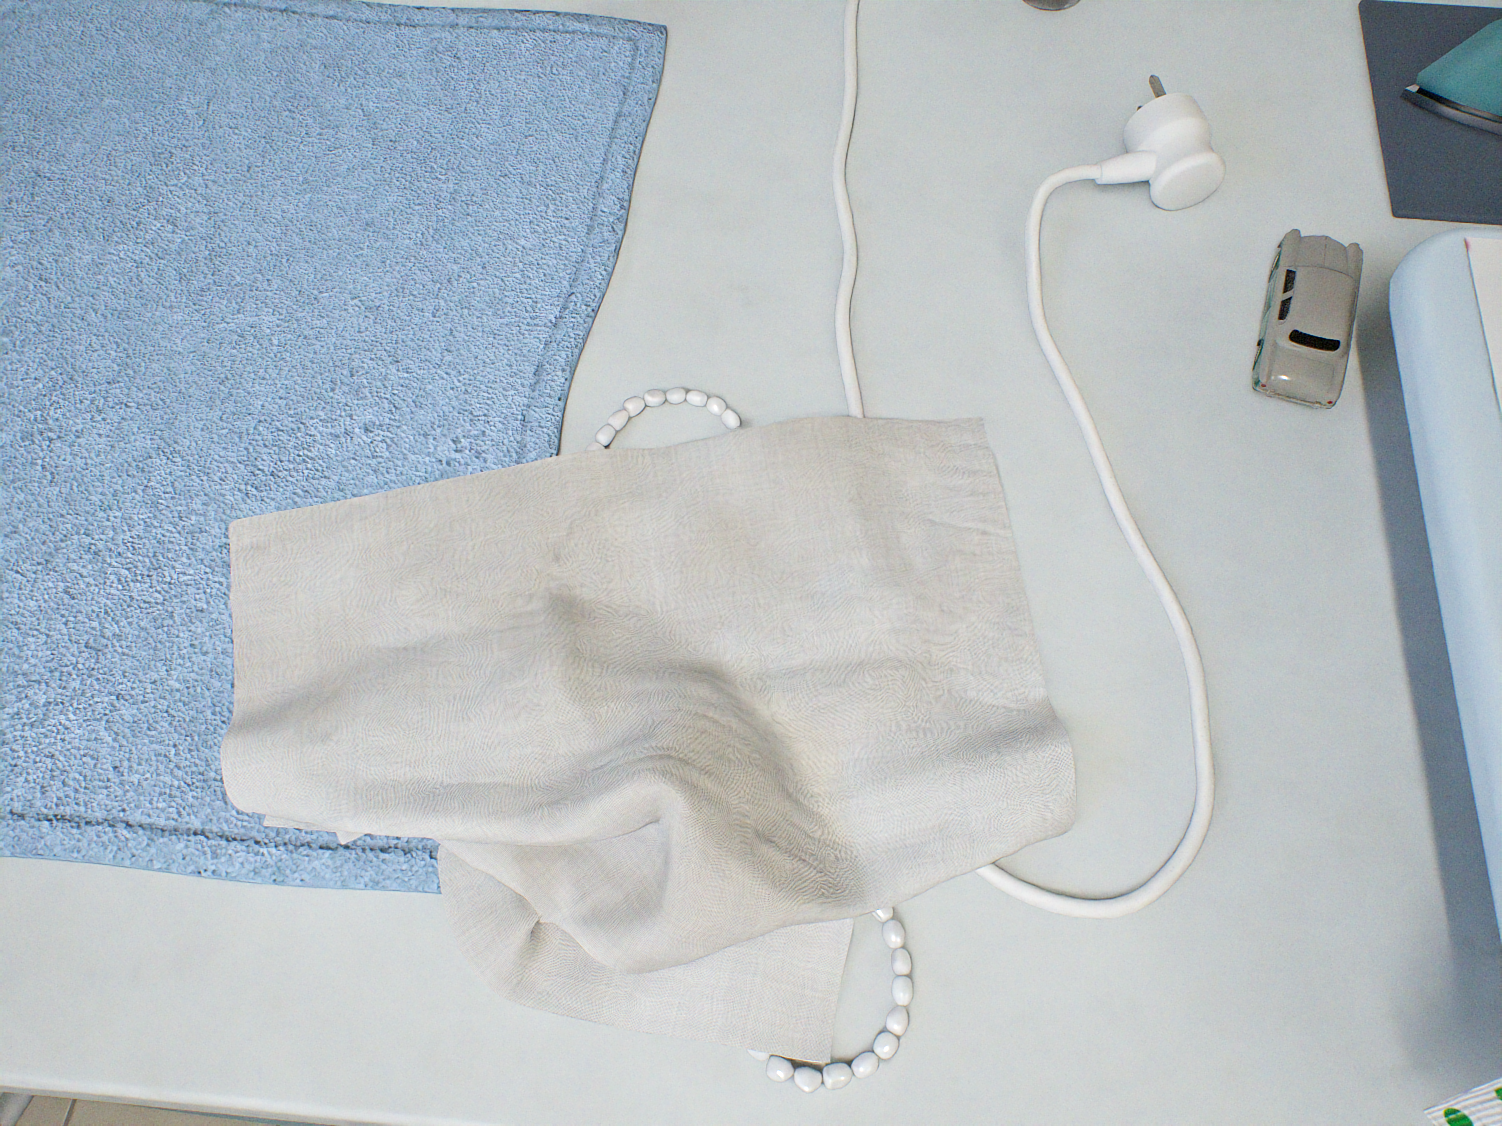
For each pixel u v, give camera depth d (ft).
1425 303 1.513
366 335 1.815
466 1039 1.372
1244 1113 1.352
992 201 1.980
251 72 2.064
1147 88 2.106
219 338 1.807
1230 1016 1.399
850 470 1.702
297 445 1.723
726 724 1.460
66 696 1.540
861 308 1.872
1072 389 1.782
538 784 1.423
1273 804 1.516
